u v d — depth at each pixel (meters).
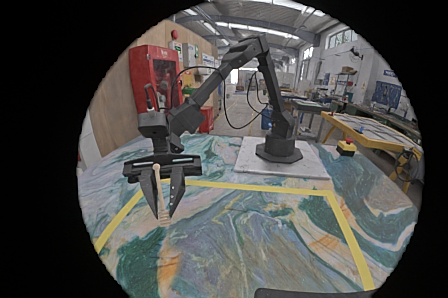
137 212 0.356
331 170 0.595
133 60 1.220
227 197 0.428
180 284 0.234
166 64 1.791
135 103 1.451
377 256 0.288
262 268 0.271
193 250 0.291
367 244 0.316
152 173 0.276
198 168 0.309
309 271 0.267
